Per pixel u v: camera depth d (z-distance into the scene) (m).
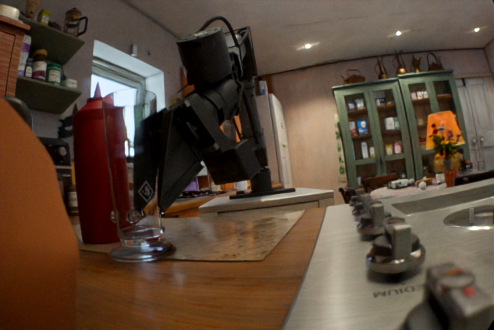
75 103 1.423
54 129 1.272
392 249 0.116
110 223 0.343
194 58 0.324
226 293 0.154
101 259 0.256
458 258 0.107
